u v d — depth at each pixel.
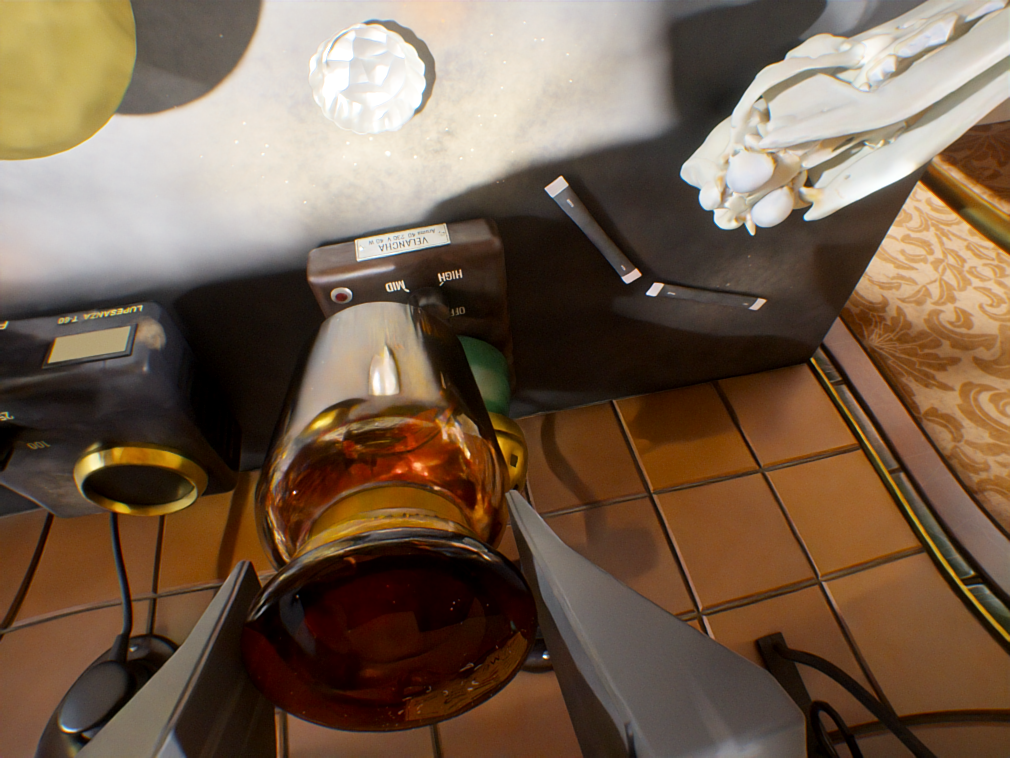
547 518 0.466
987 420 0.541
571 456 0.501
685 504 0.470
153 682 0.096
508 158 0.316
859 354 0.581
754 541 0.450
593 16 0.265
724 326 0.488
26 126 0.181
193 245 0.316
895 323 0.621
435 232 0.321
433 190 0.322
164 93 0.249
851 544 0.448
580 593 0.100
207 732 0.095
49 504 0.367
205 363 0.389
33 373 0.289
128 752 0.083
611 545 0.451
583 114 0.305
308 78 0.260
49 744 0.364
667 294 0.428
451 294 0.338
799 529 0.457
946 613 0.412
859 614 0.413
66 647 0.407
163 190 0.286
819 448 0.501
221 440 0.386
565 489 0.482
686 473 0.488
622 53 0.283
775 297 0.471
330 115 0.262
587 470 0.493
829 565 0.438
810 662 0.345
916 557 0.438
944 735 0.369
